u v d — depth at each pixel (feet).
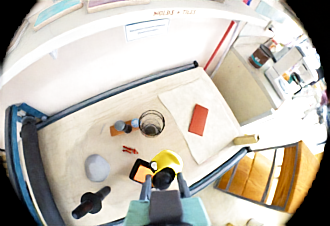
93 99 1.870
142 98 1.907
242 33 2.187
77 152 1.479
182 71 2.343
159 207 0.292
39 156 1.209
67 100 1.775
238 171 3.502
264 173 2.844
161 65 2.262
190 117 1.885
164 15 0.516
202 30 1.766
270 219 3.372
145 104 1.876
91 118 1.688
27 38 0.337
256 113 2.661
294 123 5.811
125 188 1.407
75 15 0.408
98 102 1.793
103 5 0.406
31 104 1.295
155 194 0.351
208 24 1.668
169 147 1.683
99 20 0.399
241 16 0.680
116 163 1.513
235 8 0.696
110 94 1.973
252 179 2.753
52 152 1.401
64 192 1.226
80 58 1.261
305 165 1.342
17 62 0.285
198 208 0.334
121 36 1.297
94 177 1.340
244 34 2.252
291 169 1.577
